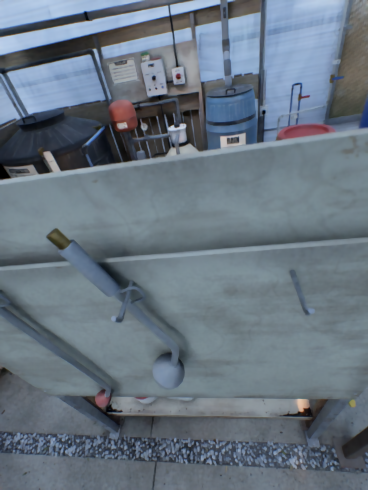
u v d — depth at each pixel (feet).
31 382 3.047
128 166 1.245
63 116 8.112
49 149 7.268
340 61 8.540
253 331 1.921
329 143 1.112
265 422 4.694
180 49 8.096
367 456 4.137
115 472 4.513
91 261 1.372
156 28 8.010
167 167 1.235
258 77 8.731
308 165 1.186
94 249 1.656
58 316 1.943
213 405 4.413
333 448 4.277
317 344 1.999
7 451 5.057
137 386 2.918
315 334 1.897
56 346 2.168
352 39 8.141
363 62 8.508
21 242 1.652
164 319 1.880
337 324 1.787
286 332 1.903
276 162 1.185
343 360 2.161
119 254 1.674
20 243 1.659
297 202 1.325
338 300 1.599
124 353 2.328
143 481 4.359
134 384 2.879
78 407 3.831
